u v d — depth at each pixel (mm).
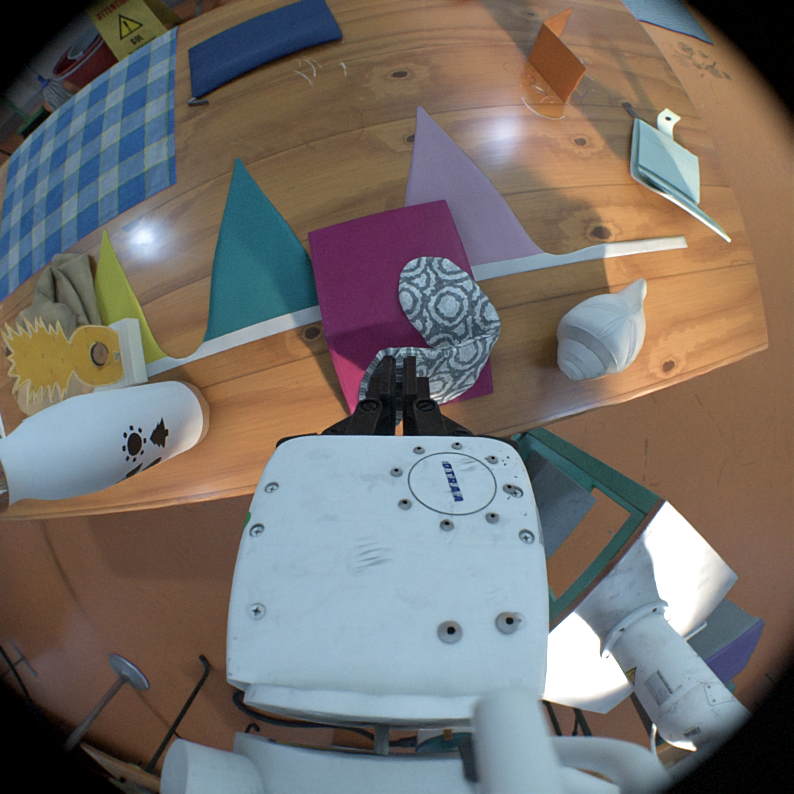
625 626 343
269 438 338
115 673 1361
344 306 291
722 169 279
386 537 96
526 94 289
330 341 290
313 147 307
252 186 312
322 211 314
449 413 329
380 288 290
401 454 128
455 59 287
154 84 298
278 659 66
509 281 314
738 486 1073
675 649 263
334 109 301
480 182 304
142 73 295
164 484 351
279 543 96
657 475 1085
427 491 111
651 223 298
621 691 369
